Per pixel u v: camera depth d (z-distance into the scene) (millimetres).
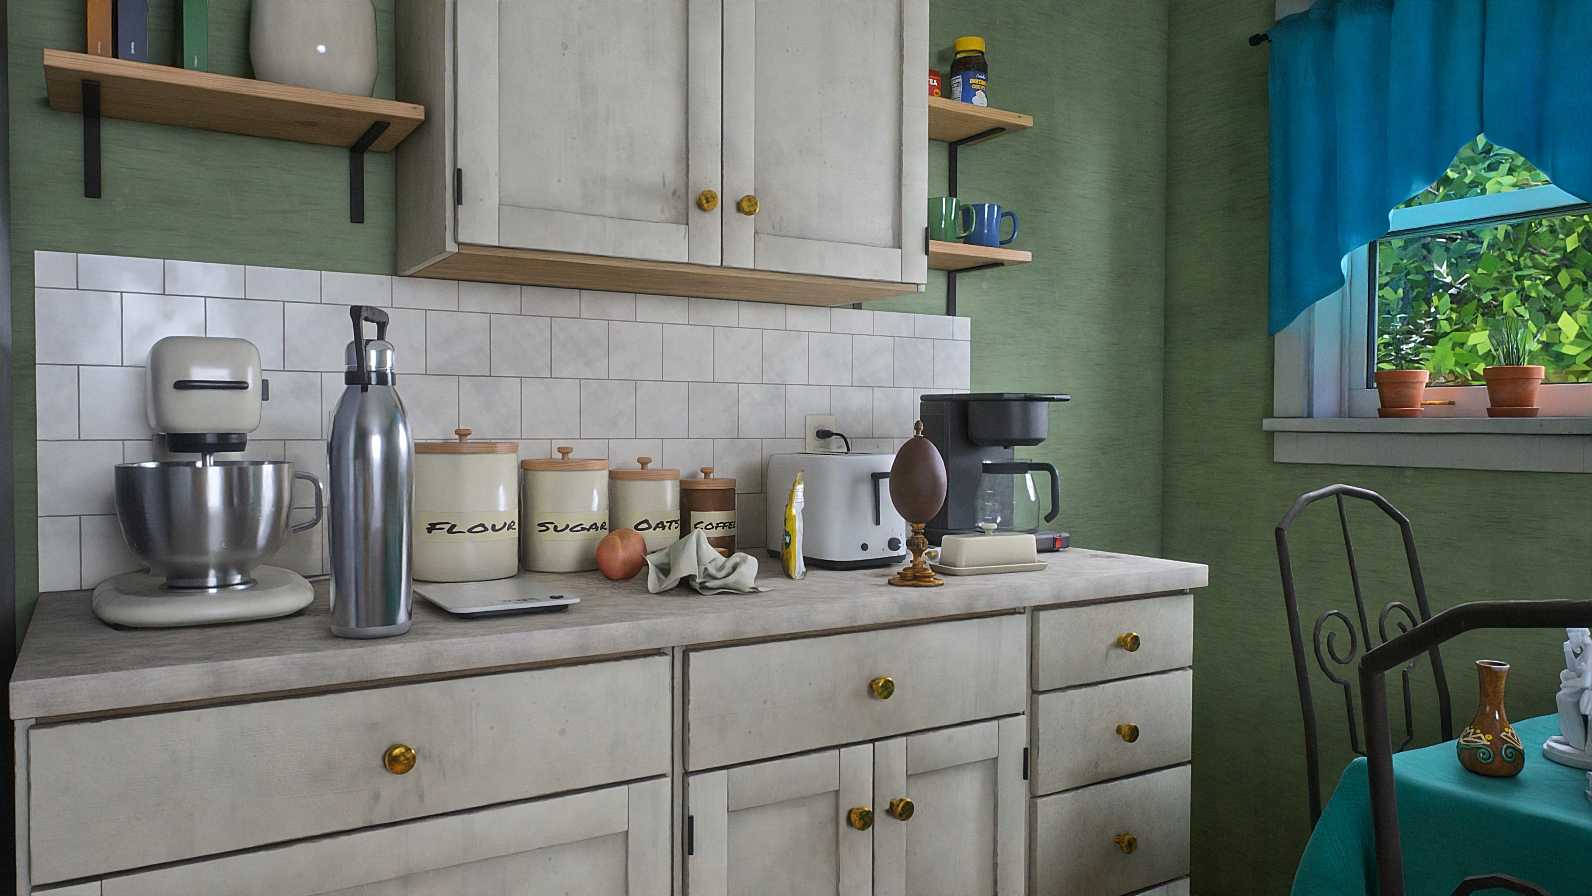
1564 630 2067
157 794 1124
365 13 1625
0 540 1325
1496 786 1267
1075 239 2662
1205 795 2744
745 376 2183
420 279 1849
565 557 1817
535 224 1619
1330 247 2392
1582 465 2024
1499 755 1283
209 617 1317
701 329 2129
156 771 1123
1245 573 2642
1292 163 2455
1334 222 2388
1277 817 2576
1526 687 2123
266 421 1731
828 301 2187
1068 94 2638
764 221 1832
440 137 1588
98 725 1095
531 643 1314
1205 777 2743
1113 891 1876
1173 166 2807
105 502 1620
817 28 1877
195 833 1143
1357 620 2407
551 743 1343
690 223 1751
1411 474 2305
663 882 1428
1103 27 2695
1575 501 2049
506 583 1573
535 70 1621
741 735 1484
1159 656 1923
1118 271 2743
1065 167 2639
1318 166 2390
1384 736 745
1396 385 2312
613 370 2035
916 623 1654
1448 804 1209
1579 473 2043
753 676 1491
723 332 2154
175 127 1662
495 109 1584
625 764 1396
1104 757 1856
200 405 1337
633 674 1398
